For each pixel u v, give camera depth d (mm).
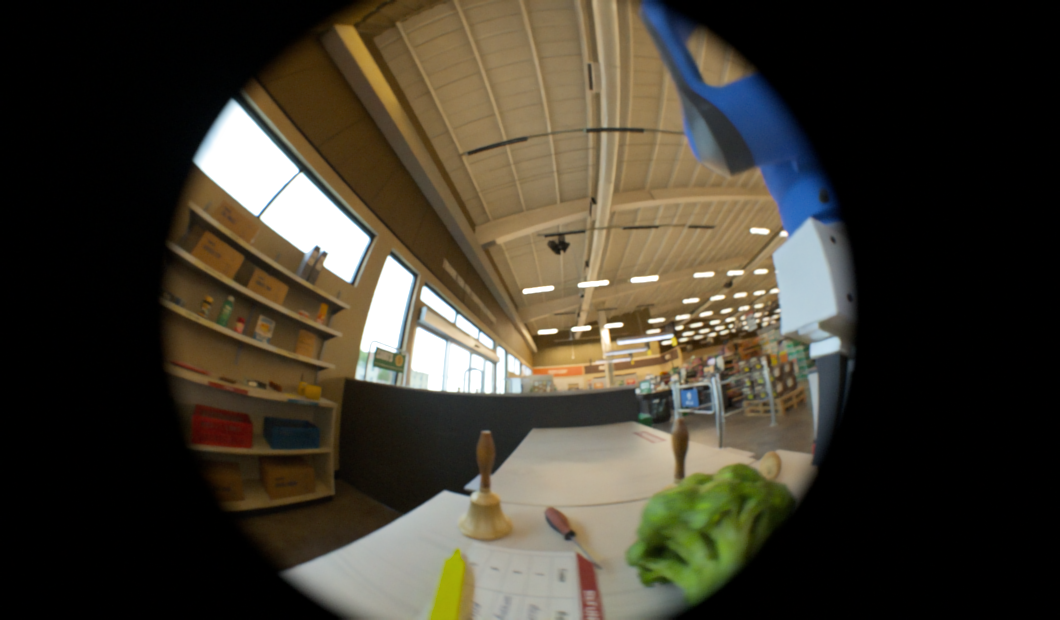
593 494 259
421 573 82
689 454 301
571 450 565
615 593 51
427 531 156
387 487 1049
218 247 393
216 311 470
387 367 2099
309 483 696
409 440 1189
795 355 1986
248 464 429
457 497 266
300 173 1052
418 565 92
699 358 7736
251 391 522
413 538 135
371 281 2107
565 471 392
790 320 59
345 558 66
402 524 158
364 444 1248
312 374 1246
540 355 15849
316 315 1370
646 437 550
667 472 260
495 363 6645
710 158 101
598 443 605
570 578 82
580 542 138
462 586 72
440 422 1199
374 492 1041
